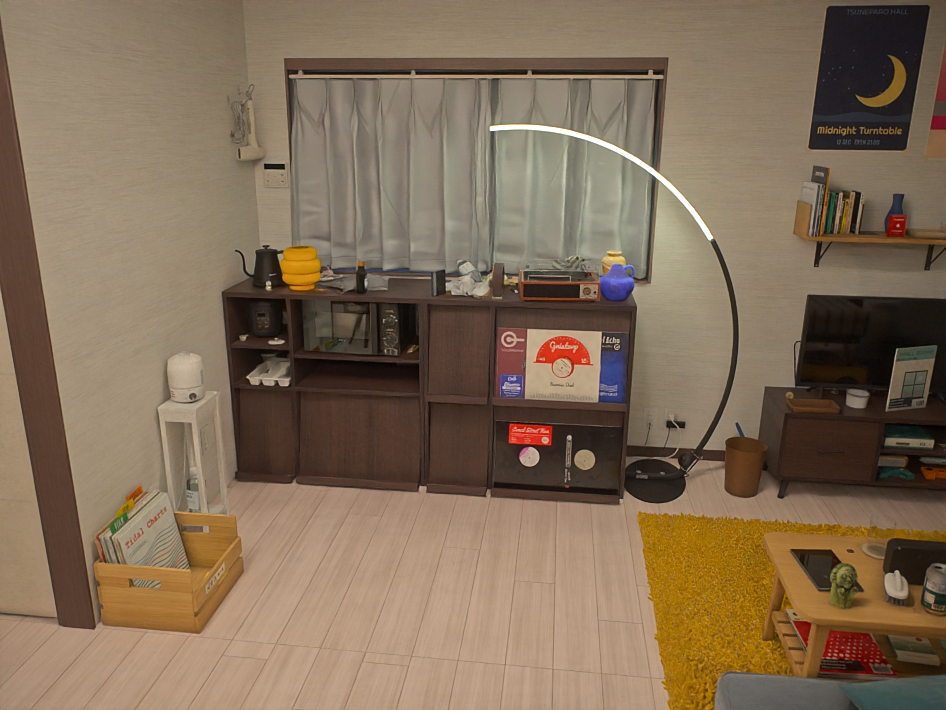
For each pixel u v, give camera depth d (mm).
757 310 3573
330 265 3802
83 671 2327
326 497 3408
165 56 2819
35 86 2136
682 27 3269
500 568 2878
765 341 3610
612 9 3282
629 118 3443
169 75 2853
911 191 3343
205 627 2532
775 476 3392
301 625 2546
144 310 2750
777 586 2381
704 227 3228
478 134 3488
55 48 2213
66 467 2344
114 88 2509
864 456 3310
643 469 3689
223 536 2796
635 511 3307
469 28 3375
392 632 2514
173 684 2276
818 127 3315
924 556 2096
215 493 3398
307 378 3569
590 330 3250
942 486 3305
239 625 2543
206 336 3246
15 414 2347
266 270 3430
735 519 3207
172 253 2931
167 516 2737
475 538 3083
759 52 3260
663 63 3310
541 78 3552
